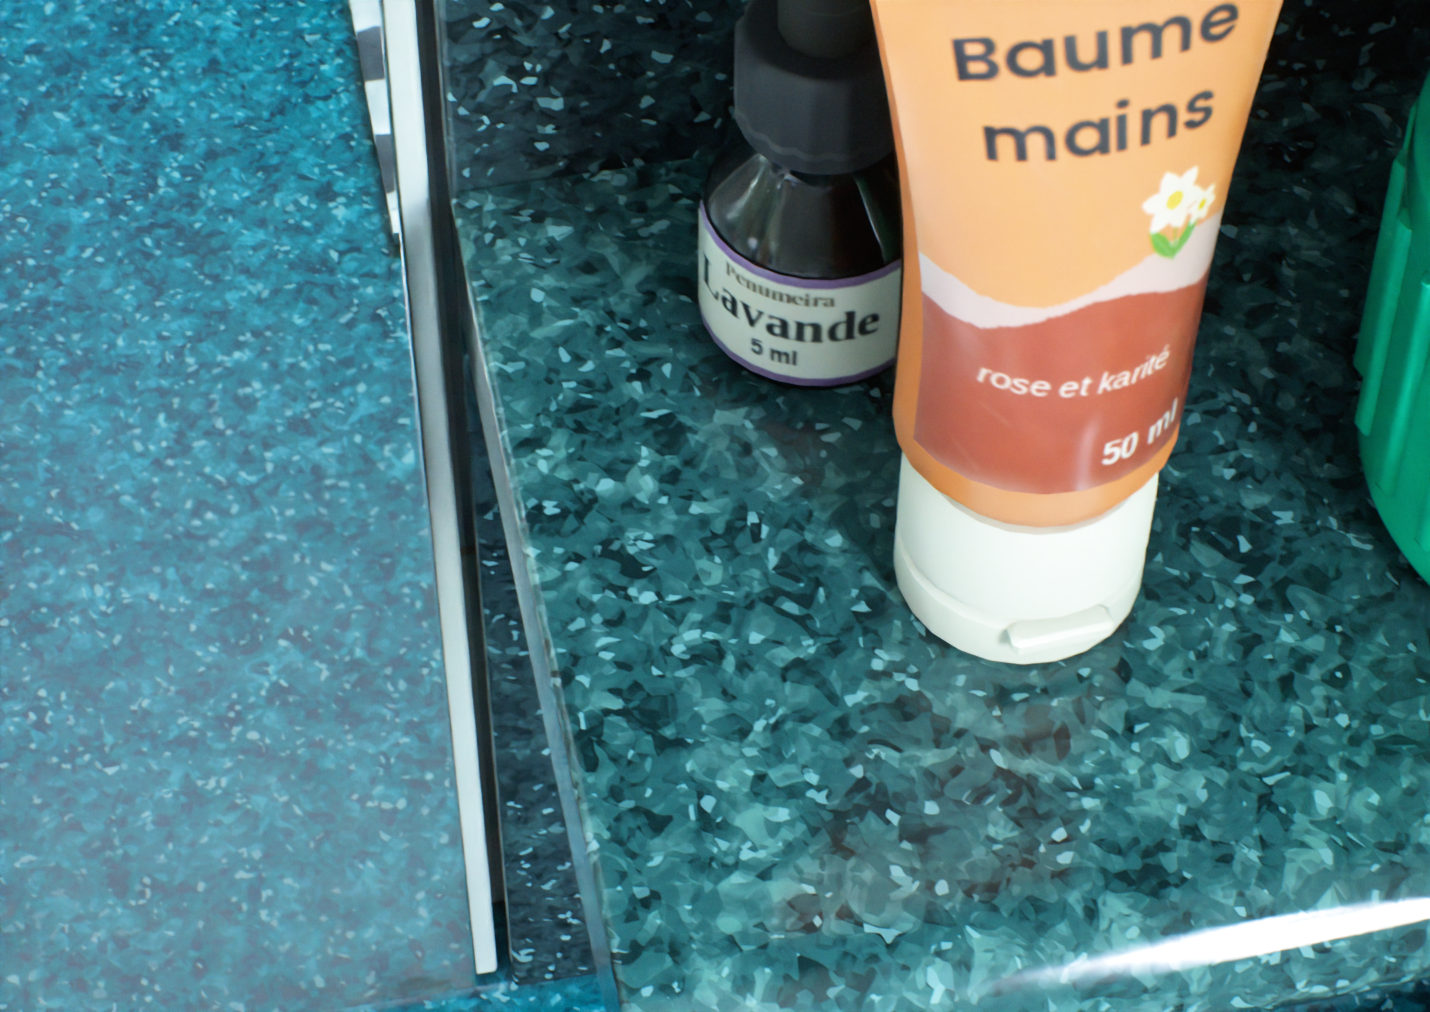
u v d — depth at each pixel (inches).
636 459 15.92
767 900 14.45
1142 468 14.31
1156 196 13.09
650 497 15.78
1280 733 15.00
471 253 16.71
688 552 15.59
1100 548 14.63
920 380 14.03
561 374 16.23
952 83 12.66
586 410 16.10
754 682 15.15
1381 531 15.70
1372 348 15.06
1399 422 14.86
